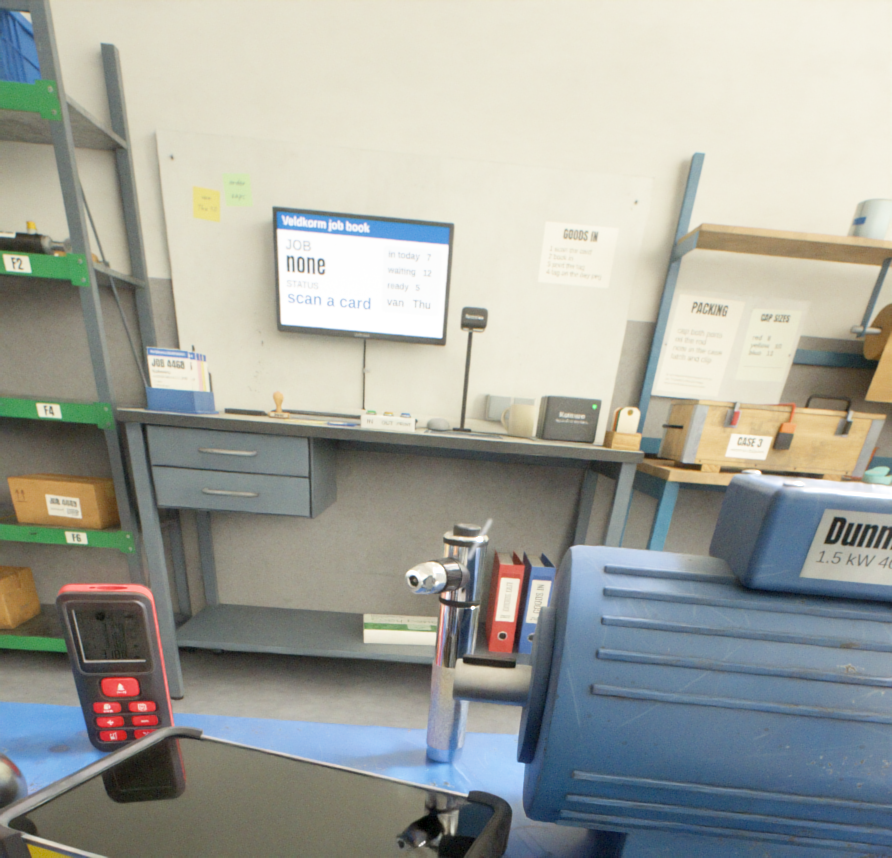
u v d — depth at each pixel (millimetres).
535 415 2318
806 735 288
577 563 307
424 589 394
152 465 1949
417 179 1974
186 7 1803
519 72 1870
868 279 2128
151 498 1985
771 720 288
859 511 269
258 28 1824
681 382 2268
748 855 350
